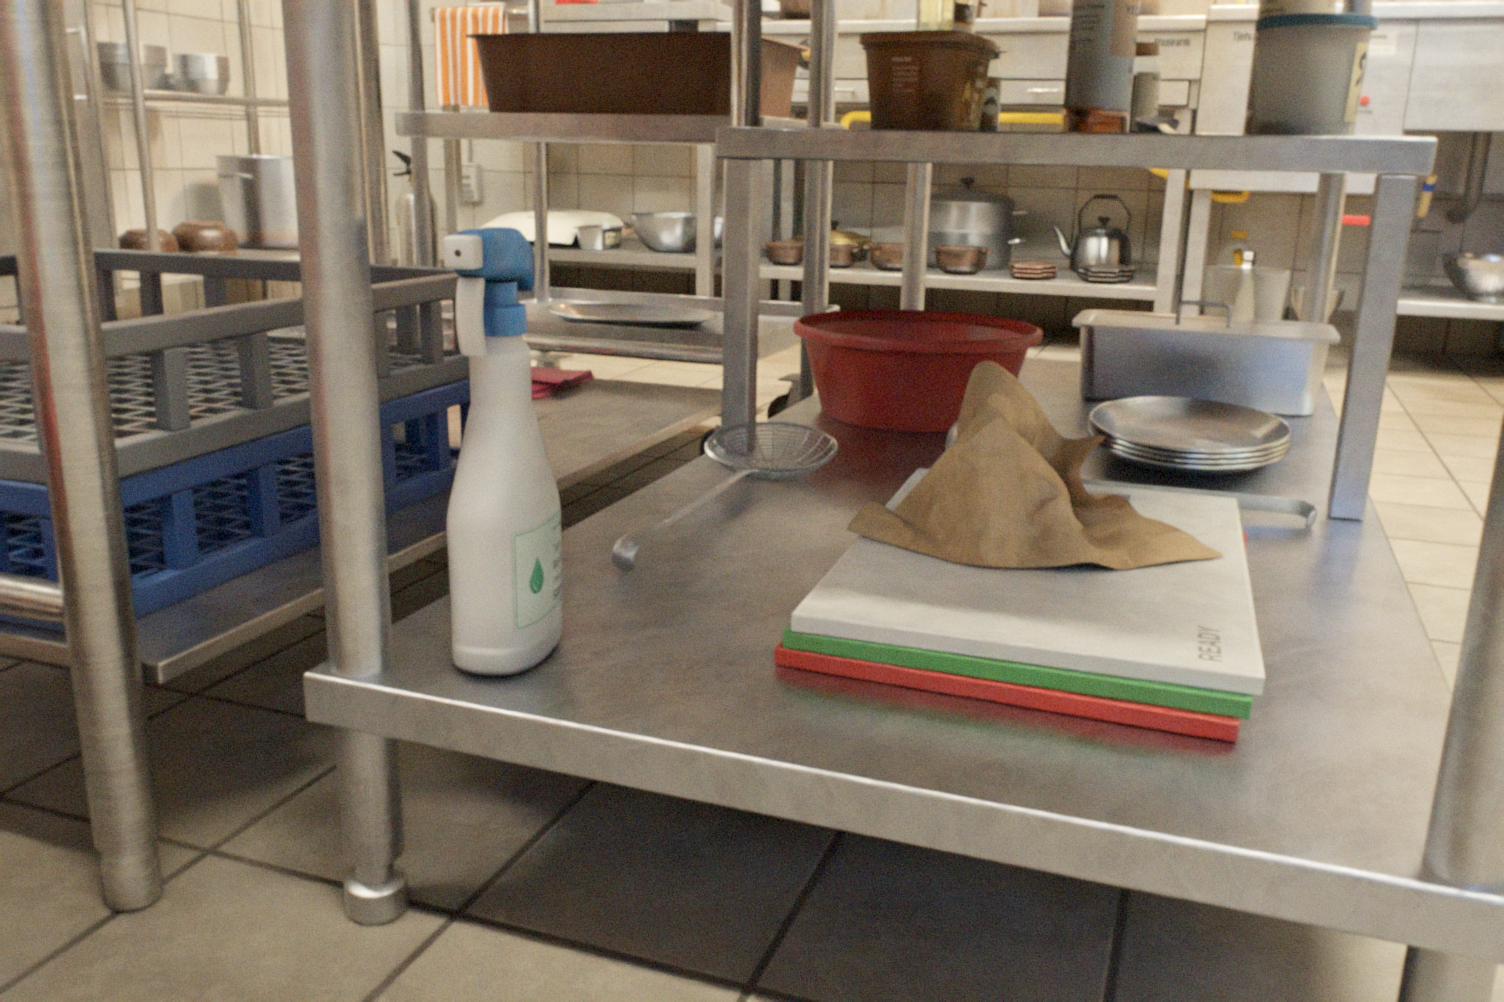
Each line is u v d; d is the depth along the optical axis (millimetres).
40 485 808
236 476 1185
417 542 1038
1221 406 1476
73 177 690
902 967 766
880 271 3366
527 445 743
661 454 2051
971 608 780
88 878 839
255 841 888
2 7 654
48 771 979
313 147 668
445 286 1161
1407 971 587
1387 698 751
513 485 732
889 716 712
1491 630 530
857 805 644
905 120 1291
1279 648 825
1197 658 710
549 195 4182
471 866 863
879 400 1444
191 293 3512
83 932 781
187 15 3398
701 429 2243
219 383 1080
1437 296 3039
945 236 3449
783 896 836
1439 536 1691
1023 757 667
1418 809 622
